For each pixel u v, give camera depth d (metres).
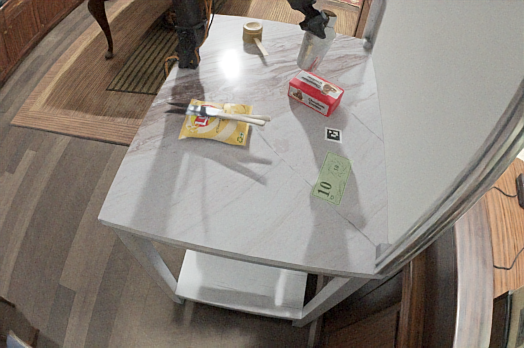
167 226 0.611
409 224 0.530
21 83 2.160
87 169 1.701
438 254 0.507
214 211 0.637
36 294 1.248
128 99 2.022
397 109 0.690
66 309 1.243
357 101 0.845
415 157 0.554
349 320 0.931
